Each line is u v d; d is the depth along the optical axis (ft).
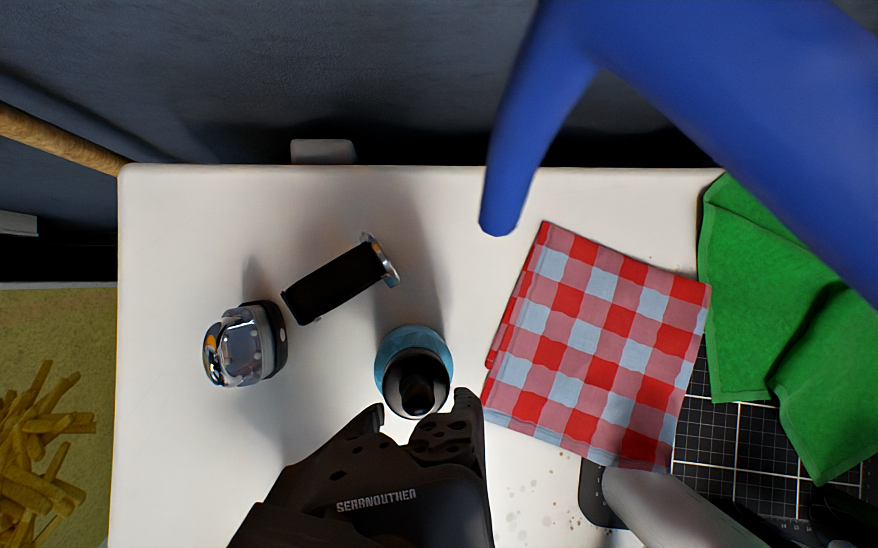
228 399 0.758
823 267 0.867
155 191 0.759
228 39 0.743
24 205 2.185
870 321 0.862
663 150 1.465
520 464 0.819
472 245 0.827
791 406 0.870
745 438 0.869
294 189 0.789
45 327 2.303
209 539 0.745
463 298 0.820
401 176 0.815
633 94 1.005
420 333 0.686
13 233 2.354
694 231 0.887
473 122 1.158
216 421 0.754
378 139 1.277
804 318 0.888
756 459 0.870
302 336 0.779
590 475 0.825
